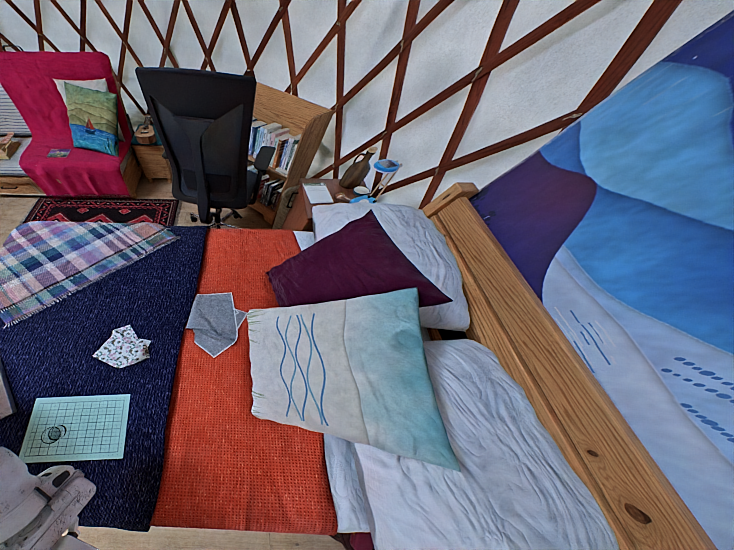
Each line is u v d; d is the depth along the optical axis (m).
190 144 0.875
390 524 0.403
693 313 0.368
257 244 0.886
